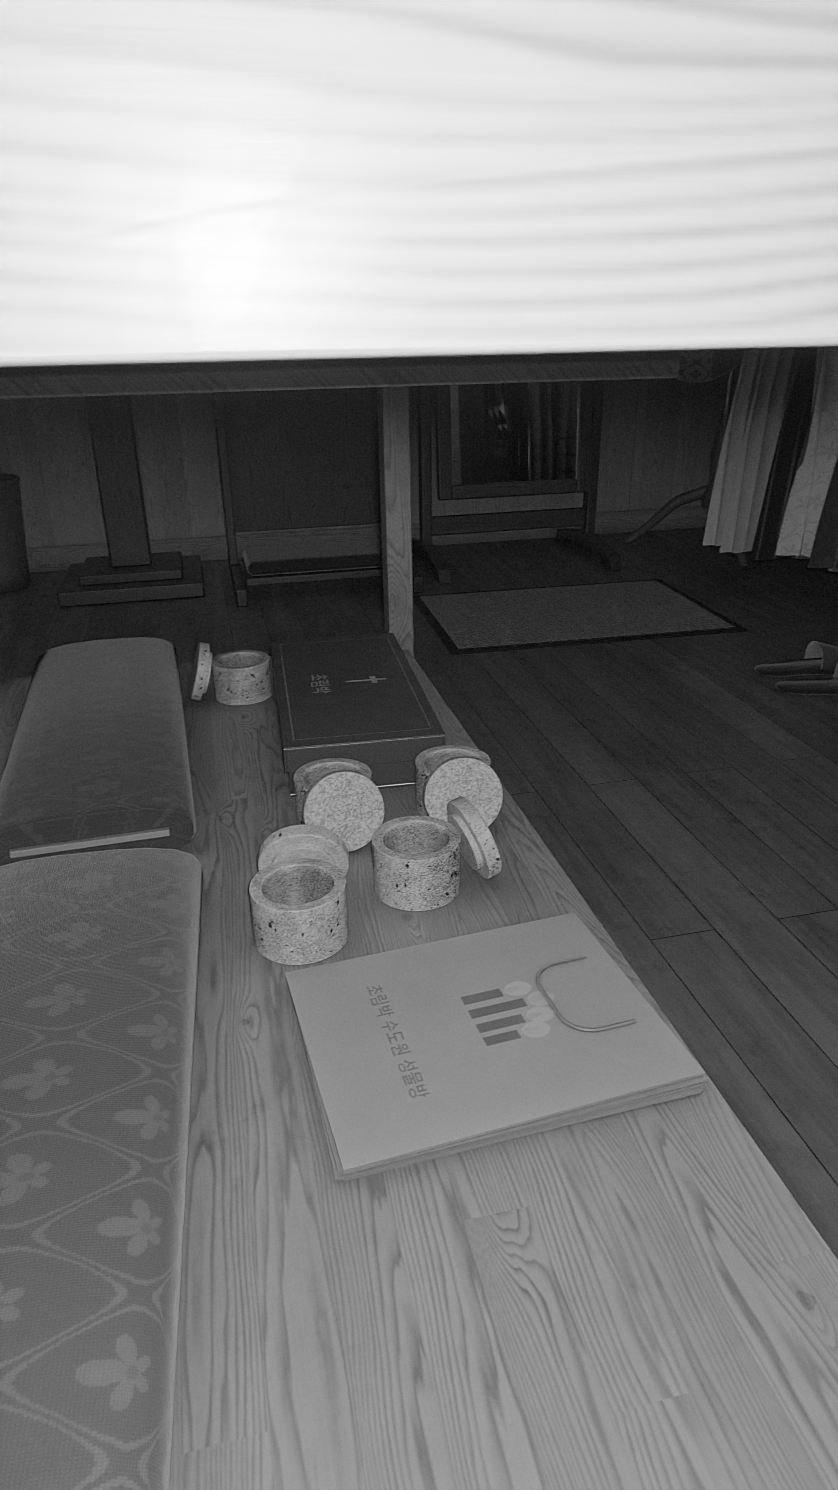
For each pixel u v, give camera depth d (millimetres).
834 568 2158
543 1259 583
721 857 1425
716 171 152
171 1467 480
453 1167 647
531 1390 512
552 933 862
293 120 136
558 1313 551
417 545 3152
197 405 3047
